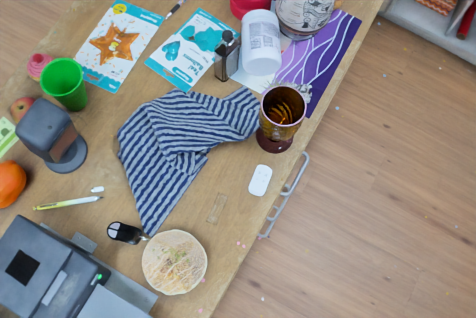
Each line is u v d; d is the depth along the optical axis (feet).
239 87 3.140
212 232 2.790
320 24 3.084
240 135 2.882
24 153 2.916
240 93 3.111
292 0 2.917
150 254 2.576
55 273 2.291
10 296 2.217
